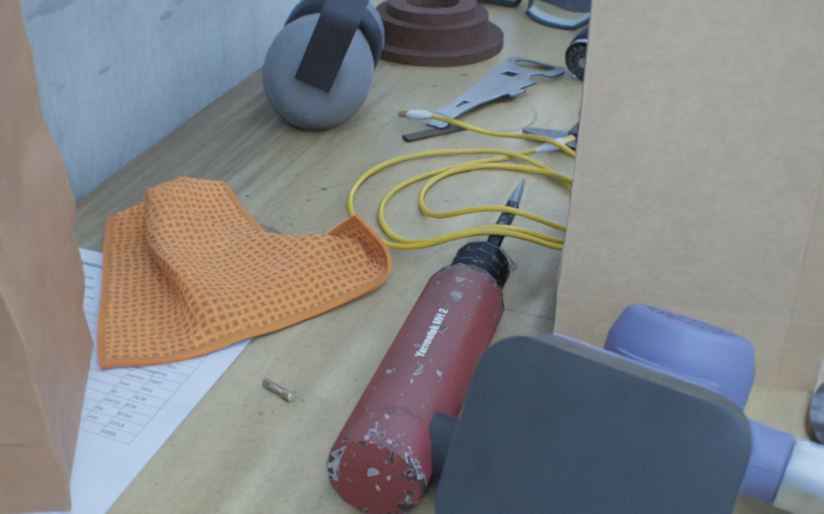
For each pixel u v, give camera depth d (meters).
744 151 0.513
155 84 0.894
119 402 0.547
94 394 0.552
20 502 0.469
